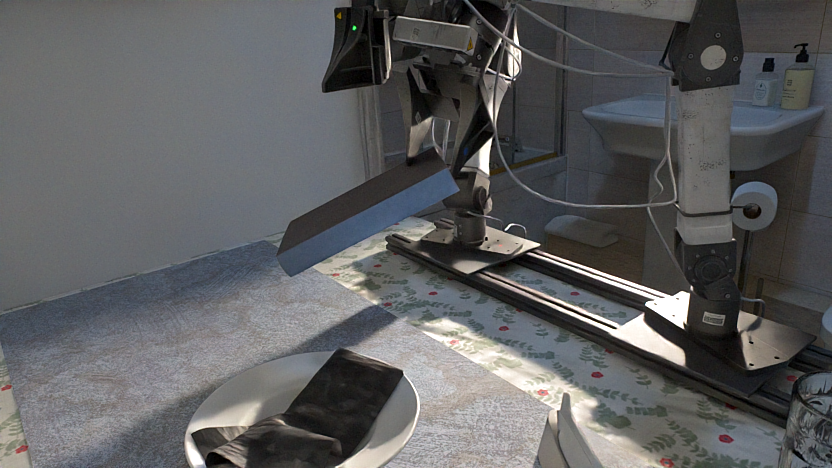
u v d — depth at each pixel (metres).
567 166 2.670
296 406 0.752
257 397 0.771
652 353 0.805
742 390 0.720
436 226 1.376
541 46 2.611
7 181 1.084
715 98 0.698
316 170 1.468
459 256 1.152
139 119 1.194
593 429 0.725
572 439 0.616
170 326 1.031
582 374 0.831
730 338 0.809
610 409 0.758
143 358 0.937
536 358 0.875
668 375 0.812
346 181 1.529
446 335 0.951
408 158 0.745
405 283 1.139
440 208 2.248
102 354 0.956
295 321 1.021
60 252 1.167
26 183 1.103
